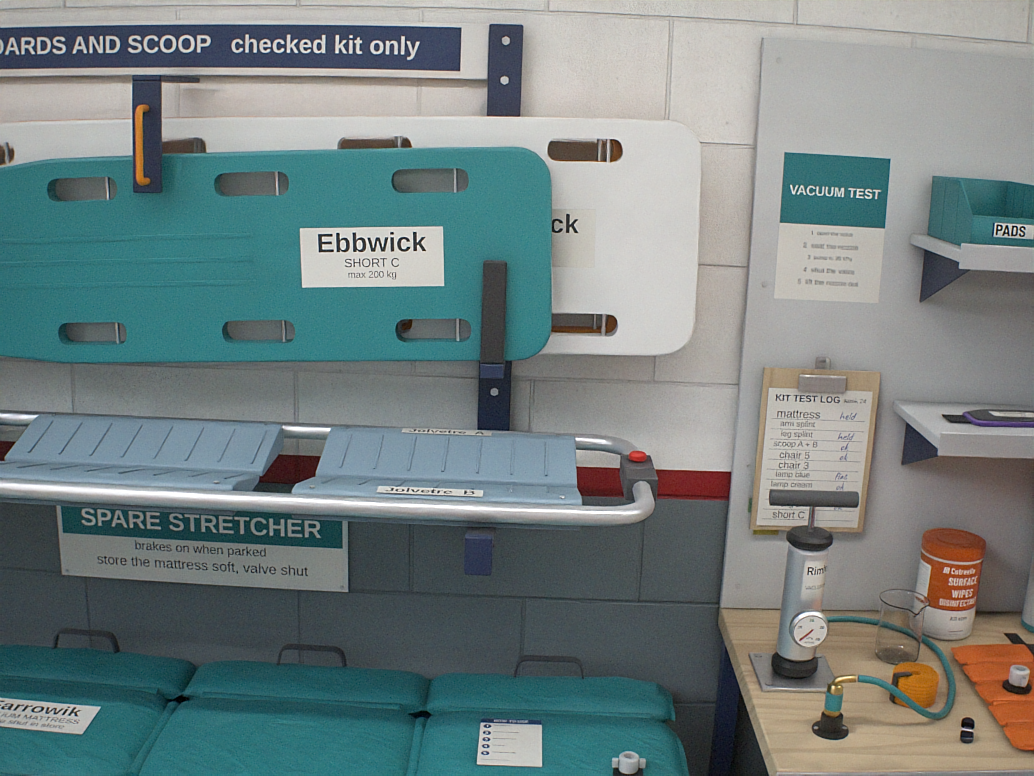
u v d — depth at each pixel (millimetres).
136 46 2051
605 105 2086
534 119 1950
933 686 1883
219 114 2099
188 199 1923
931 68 2037
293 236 1936
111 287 1960
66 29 2044
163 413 2233
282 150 1927
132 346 1984
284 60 2055
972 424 2019
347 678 2221
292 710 2090
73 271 1954
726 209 2126
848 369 2170
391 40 2044
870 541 2249
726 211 2127
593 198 1978
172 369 2212
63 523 2282
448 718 2095
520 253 1937
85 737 1938
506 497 1758
